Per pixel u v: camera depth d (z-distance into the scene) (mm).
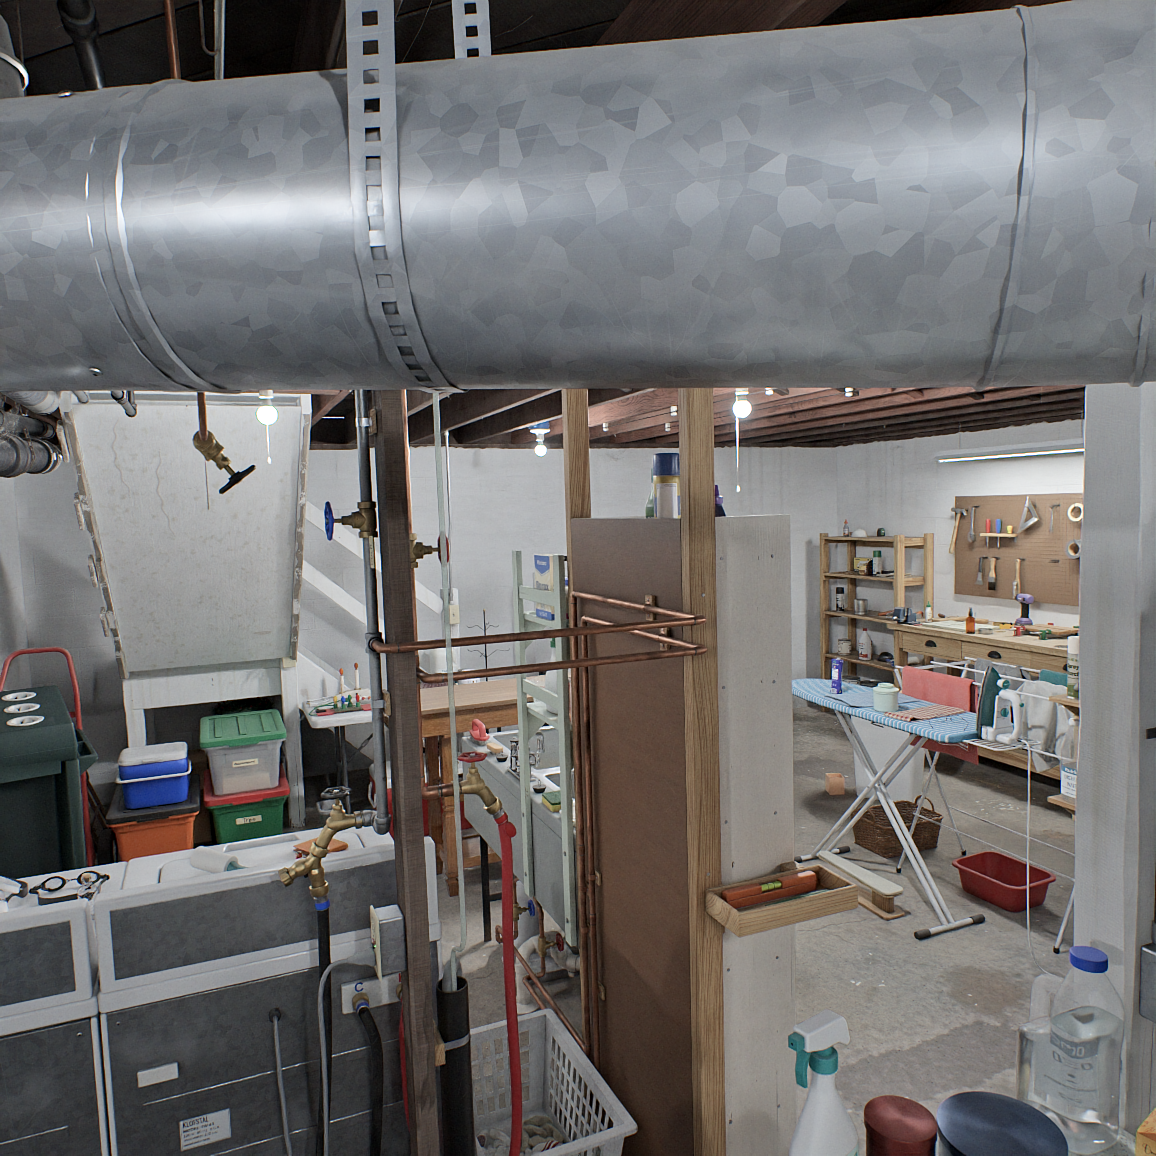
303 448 3722
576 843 2502
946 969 3335
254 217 451
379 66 430
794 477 7426
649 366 470
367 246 442
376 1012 1835
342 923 1793
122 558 3967
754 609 1923
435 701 4078
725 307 428
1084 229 375
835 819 4932
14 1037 1583
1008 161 375
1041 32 383
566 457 2390
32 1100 1601
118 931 1635
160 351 507
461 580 6383
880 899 3805
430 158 429
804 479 7466
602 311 441
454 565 6356
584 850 2418
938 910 3656
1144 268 374
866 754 4059
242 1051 1737
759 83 401
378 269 447
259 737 4433
